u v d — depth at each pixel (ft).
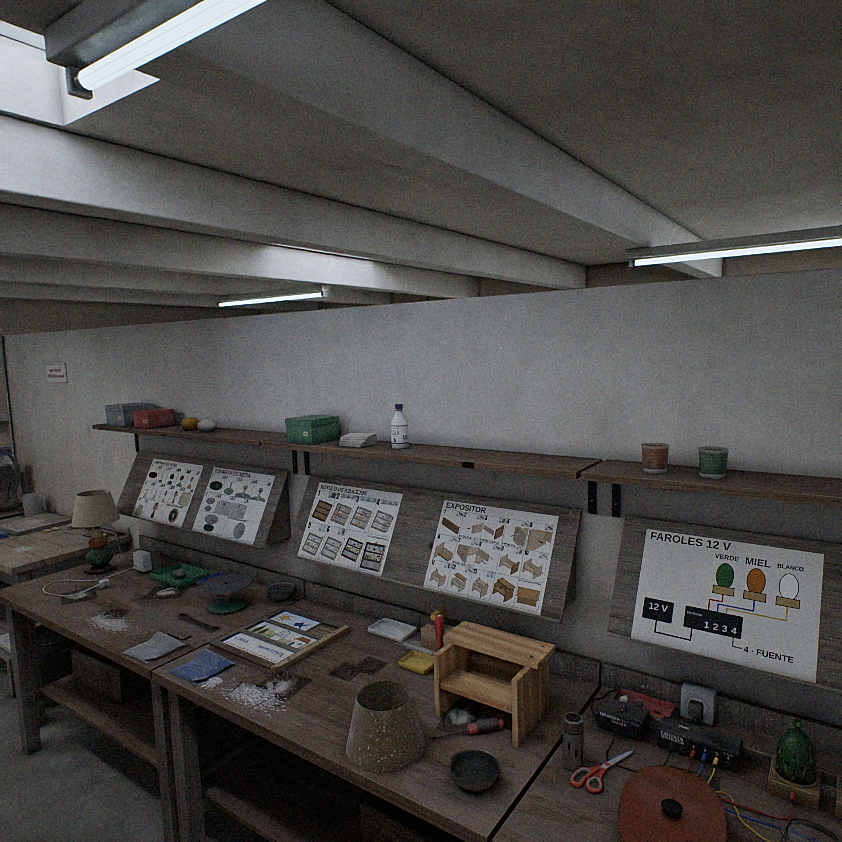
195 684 6.333
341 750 5.231
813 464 4.914
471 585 6.356
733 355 5.154
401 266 16.381
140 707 8.818
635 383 5.647
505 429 6.481
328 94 3.946
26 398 12.992
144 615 8.062
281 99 3.747
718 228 12.319
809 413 4.889
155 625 7.754
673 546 5.465
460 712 5.727
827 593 4.753
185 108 5.561
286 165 7.348
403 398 7.213
